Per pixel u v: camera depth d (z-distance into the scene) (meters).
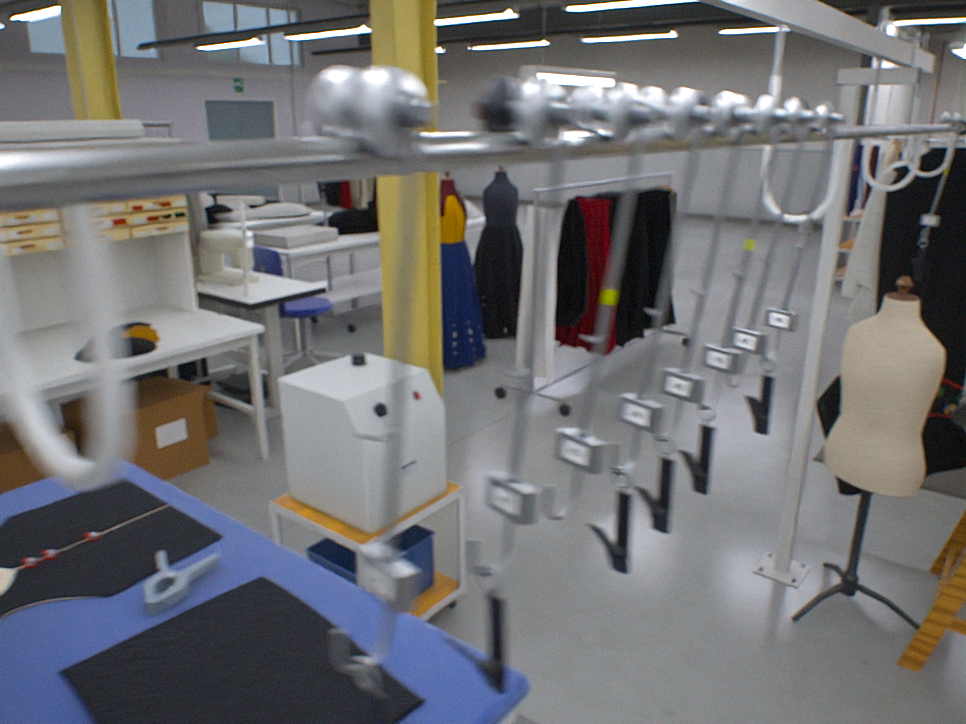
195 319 3.971
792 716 2.292
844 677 2.451
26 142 3.496
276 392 4.615
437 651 1.277
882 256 2.840
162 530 1.642
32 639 1.296
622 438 4.316
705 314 7.018
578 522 3.423
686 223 13.031
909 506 3.539
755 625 2.715
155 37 12.456
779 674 2.471
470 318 5.443
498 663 0.724
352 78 0.443
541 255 0.586
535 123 0.541
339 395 2.292
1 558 1.531
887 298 2.434
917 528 3.347
